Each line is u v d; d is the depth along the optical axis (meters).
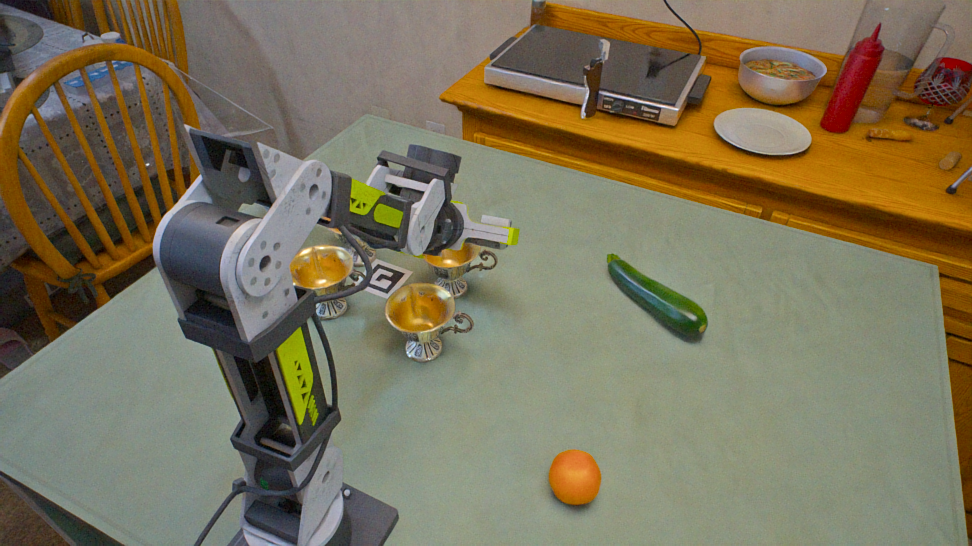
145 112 1.364
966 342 1.163
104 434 0.748
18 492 0.855
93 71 1.486
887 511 0.696
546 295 0.945
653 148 1.185
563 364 0.844
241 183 0.441
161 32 2.007
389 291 0.944
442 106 1.954
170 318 0.893
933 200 1.058
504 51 1.382
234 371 0.489
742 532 0.674
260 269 0.400
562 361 0.848
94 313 0.897
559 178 1.191
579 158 1.320
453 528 0.669
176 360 0.835
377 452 0.736
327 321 0.895
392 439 0.750
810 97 1.345
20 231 1.251
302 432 0.505
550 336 0.882
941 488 0.719
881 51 1.119
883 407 0.803
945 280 1.115
